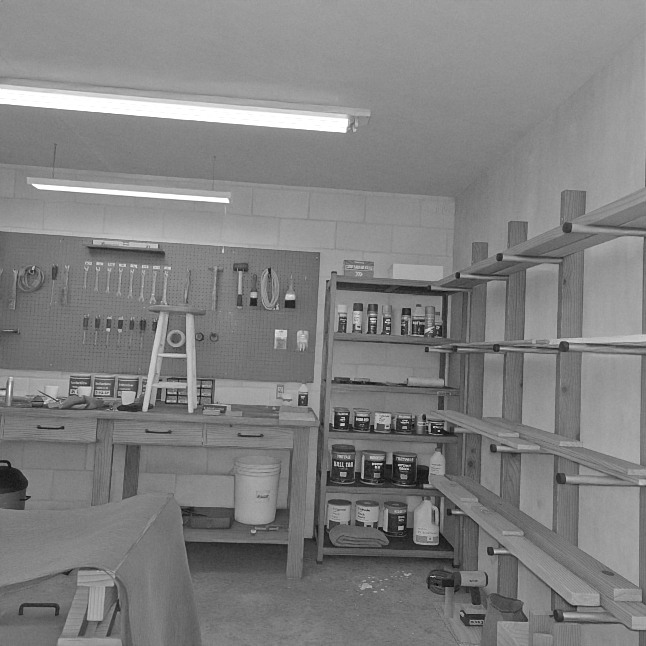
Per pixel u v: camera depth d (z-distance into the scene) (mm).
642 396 1708
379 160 3344
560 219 2278
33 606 1903
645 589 1653
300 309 3871
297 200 3933
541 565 1904
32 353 3726
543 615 2009
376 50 2156
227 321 3830
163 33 2120
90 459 3734
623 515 1910
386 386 3439
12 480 3431
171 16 2009
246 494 3397
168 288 3814
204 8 1951
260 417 3109
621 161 2034
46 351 3733
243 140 3140
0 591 1355
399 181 3718
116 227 3832
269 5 1914
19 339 3725
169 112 2621
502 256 2221
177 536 1945
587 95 2297
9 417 3053
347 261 3599
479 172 3467
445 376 3940
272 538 3151
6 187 3794
